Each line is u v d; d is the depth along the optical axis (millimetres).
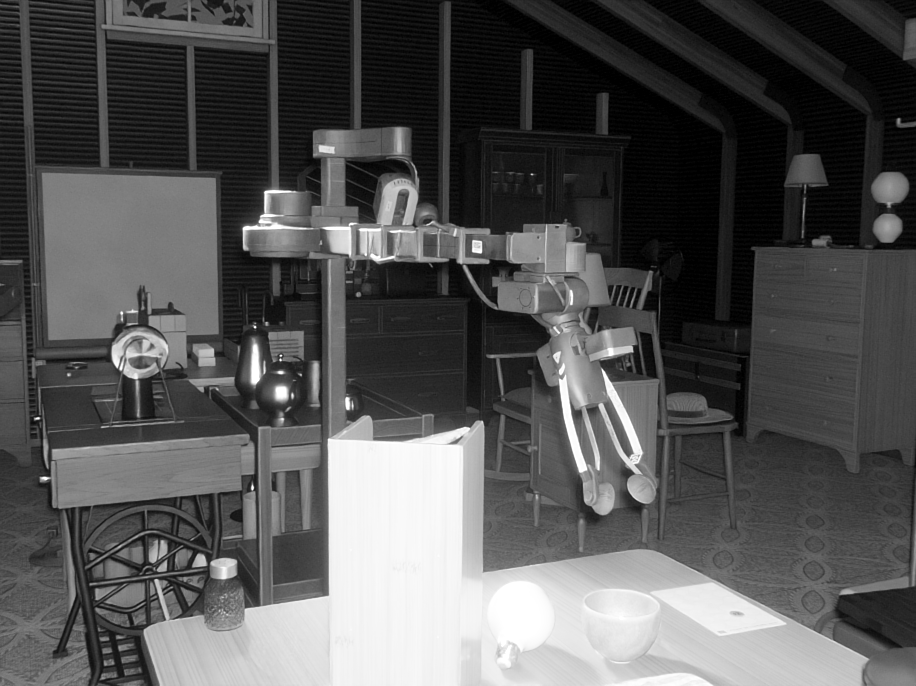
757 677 1070
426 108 6244
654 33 5437
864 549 3789
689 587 1337
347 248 1607
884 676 855
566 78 6639
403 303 5705
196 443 2166
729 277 6614
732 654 1128
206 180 5248
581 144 6232
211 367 3324
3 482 4648
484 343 6020
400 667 932
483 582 1350
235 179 5790
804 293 5266
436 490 906
